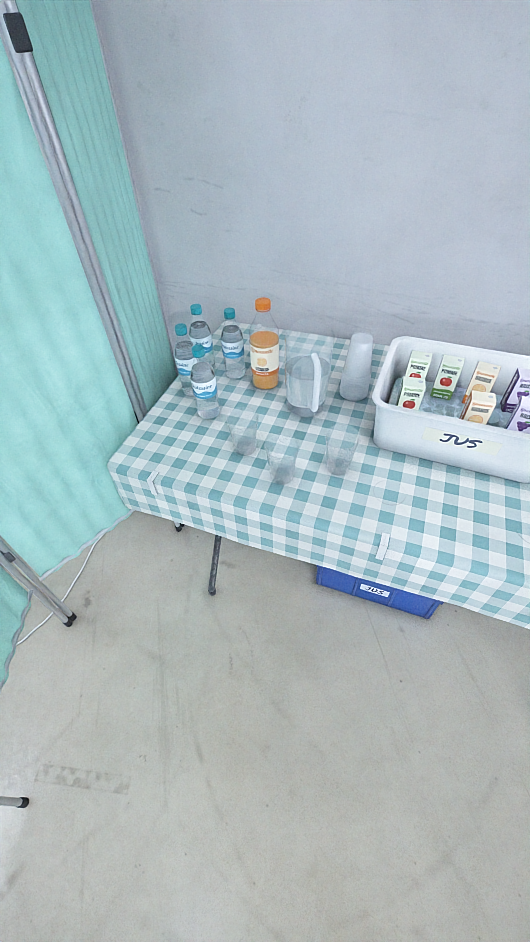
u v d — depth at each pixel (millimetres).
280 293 1400
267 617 1507
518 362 1011
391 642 1430
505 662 1373
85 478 1243
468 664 1373
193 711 1314
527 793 1146
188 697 1341
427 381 1121
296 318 1446
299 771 1200
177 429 1104
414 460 996
